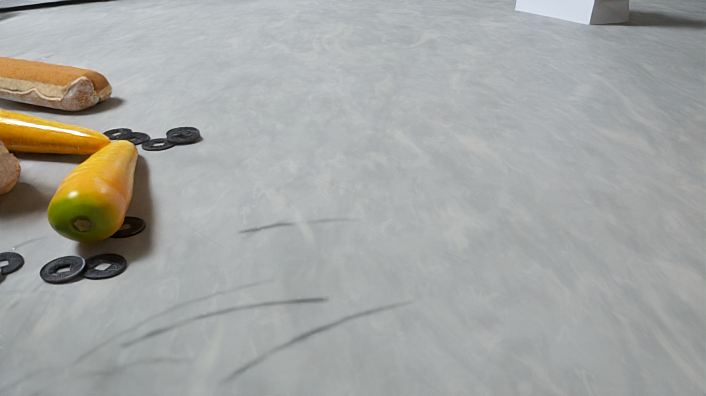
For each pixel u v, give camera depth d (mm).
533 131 529
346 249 360
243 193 430
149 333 291
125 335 289
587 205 402
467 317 298
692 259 336
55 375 260
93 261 349
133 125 569
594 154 480
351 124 552
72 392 250
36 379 257
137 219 395
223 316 303
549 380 254
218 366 269
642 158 472
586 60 769
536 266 337
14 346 278
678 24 1064
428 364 268
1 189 420
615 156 476
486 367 264
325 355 276
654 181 433
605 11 1037
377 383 258
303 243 367
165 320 300
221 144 516
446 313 302
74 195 342
